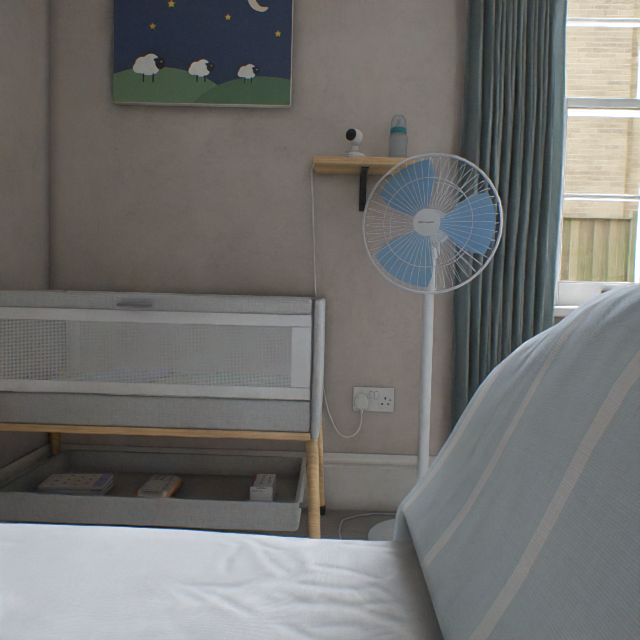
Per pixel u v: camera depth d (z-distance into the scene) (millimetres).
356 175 1964
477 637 240
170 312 1415
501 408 361
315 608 310
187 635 282
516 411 330
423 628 292
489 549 274
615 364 245
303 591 327
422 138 1953
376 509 1999
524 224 1864
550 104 1846
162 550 374
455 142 1951
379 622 296
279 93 1925
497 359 1890
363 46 1942
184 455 1913
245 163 1971
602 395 242
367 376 1998
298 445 2016
